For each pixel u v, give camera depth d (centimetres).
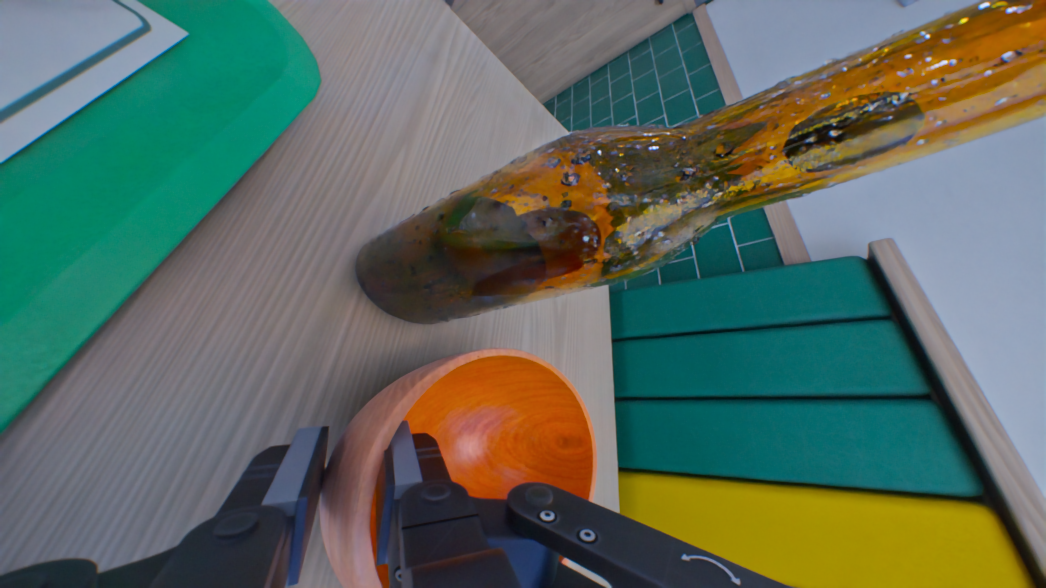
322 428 9.2
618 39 156.0
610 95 153.8
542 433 16.0
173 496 9.4
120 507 8.7
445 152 21.8
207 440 10.2
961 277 61.8
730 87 112.2
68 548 8.0
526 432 16.1
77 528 8.1
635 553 5.6
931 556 44.4
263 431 11.2
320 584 11.2
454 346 18.0
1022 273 57.7
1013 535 44.4
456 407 15.3
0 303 7.5
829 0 106.1
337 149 16.2
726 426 61.3
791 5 114.5
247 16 13.1
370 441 8.4
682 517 58.1
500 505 7.1
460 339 18.4
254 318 11.9
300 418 12.1
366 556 7.4
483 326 20.0
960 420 48.3
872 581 45.7
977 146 68.7
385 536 7.0
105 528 8.4
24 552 7.6
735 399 64.0
